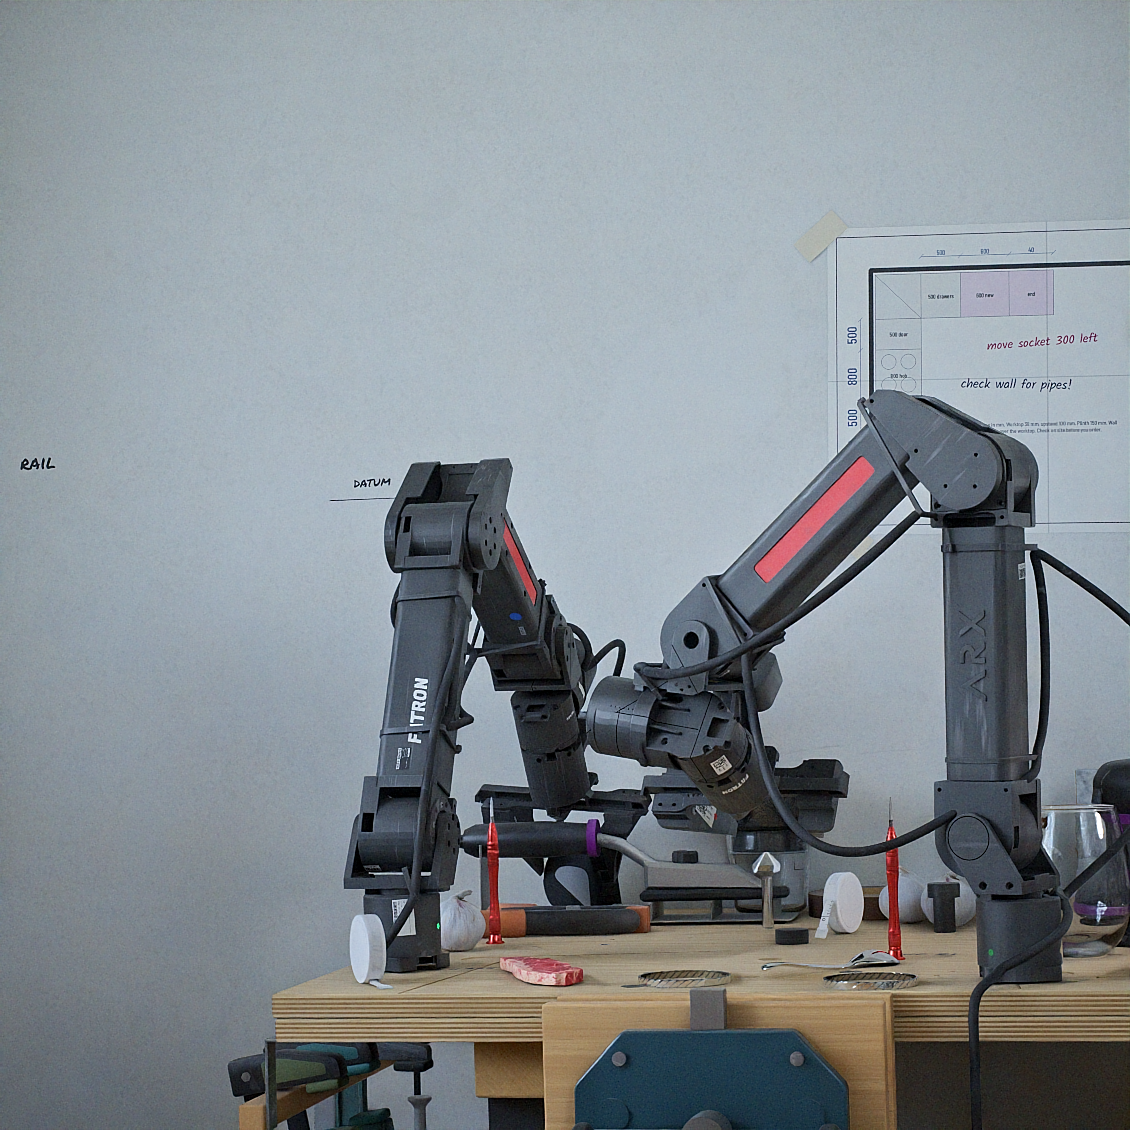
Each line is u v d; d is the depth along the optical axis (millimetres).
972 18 2827
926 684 2819
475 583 2463
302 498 2954
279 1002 2175
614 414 2890
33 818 3004
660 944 2480
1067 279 2800
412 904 2294
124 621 2990
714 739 2229
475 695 2911
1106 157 2797
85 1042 2986
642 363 2885
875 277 2839
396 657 2401
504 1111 2188
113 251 3003
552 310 2906
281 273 2965
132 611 2988
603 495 2890
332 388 2951
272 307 2966
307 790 2945
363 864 2345
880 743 2827
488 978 2244
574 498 2896
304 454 2955
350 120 2954
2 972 3007
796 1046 2008
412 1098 2523
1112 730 2781
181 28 2995
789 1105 2008
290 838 2947
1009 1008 2064
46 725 3004
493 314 2918
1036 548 2156
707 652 2216
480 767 2908
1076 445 2794
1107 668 2784
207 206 2983
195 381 2981
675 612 2238
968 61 2827
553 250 2907
